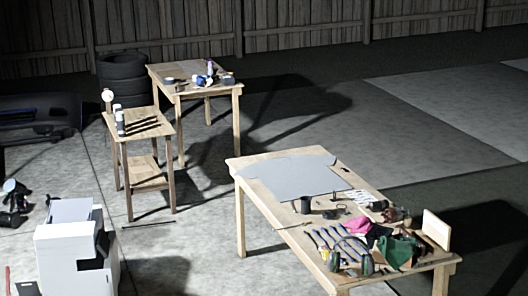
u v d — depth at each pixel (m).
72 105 8.041
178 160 7.057
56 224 4.384
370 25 12.013
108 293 4.494
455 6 12.501
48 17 10.061
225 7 10.970
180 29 10.825
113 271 4.590
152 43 10.700
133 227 5.650
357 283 3.409
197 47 11.032
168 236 5.538
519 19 13.115
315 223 4.007
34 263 5.187
